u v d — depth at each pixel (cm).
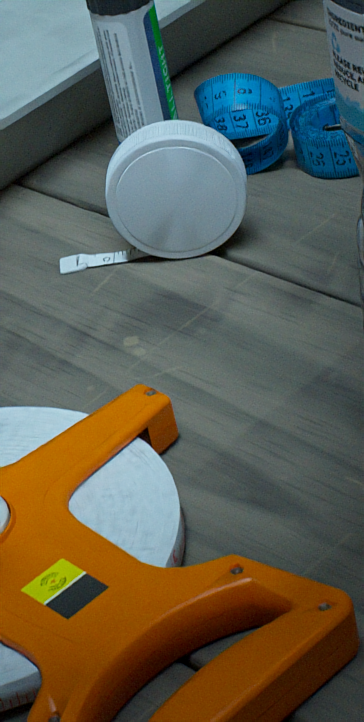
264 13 86.7
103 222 74.7
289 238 70.7
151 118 73.9
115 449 59.4
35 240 74.6
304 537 56.3
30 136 78.0
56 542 55.7
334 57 55.4
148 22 72.3
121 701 51.7
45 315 69.8
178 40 82.6
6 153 77.3
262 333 65.8
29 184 78.9
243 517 57.7
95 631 52.1
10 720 52.5
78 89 79.0
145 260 71.6
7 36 90.9
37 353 67.8
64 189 77.6
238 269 69.6
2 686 51.9
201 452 60.9
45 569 54.8
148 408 60.5
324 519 56.8
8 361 67.8
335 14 54.1
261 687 49.1
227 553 56.4
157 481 57.9
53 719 49.8
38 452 59.7
